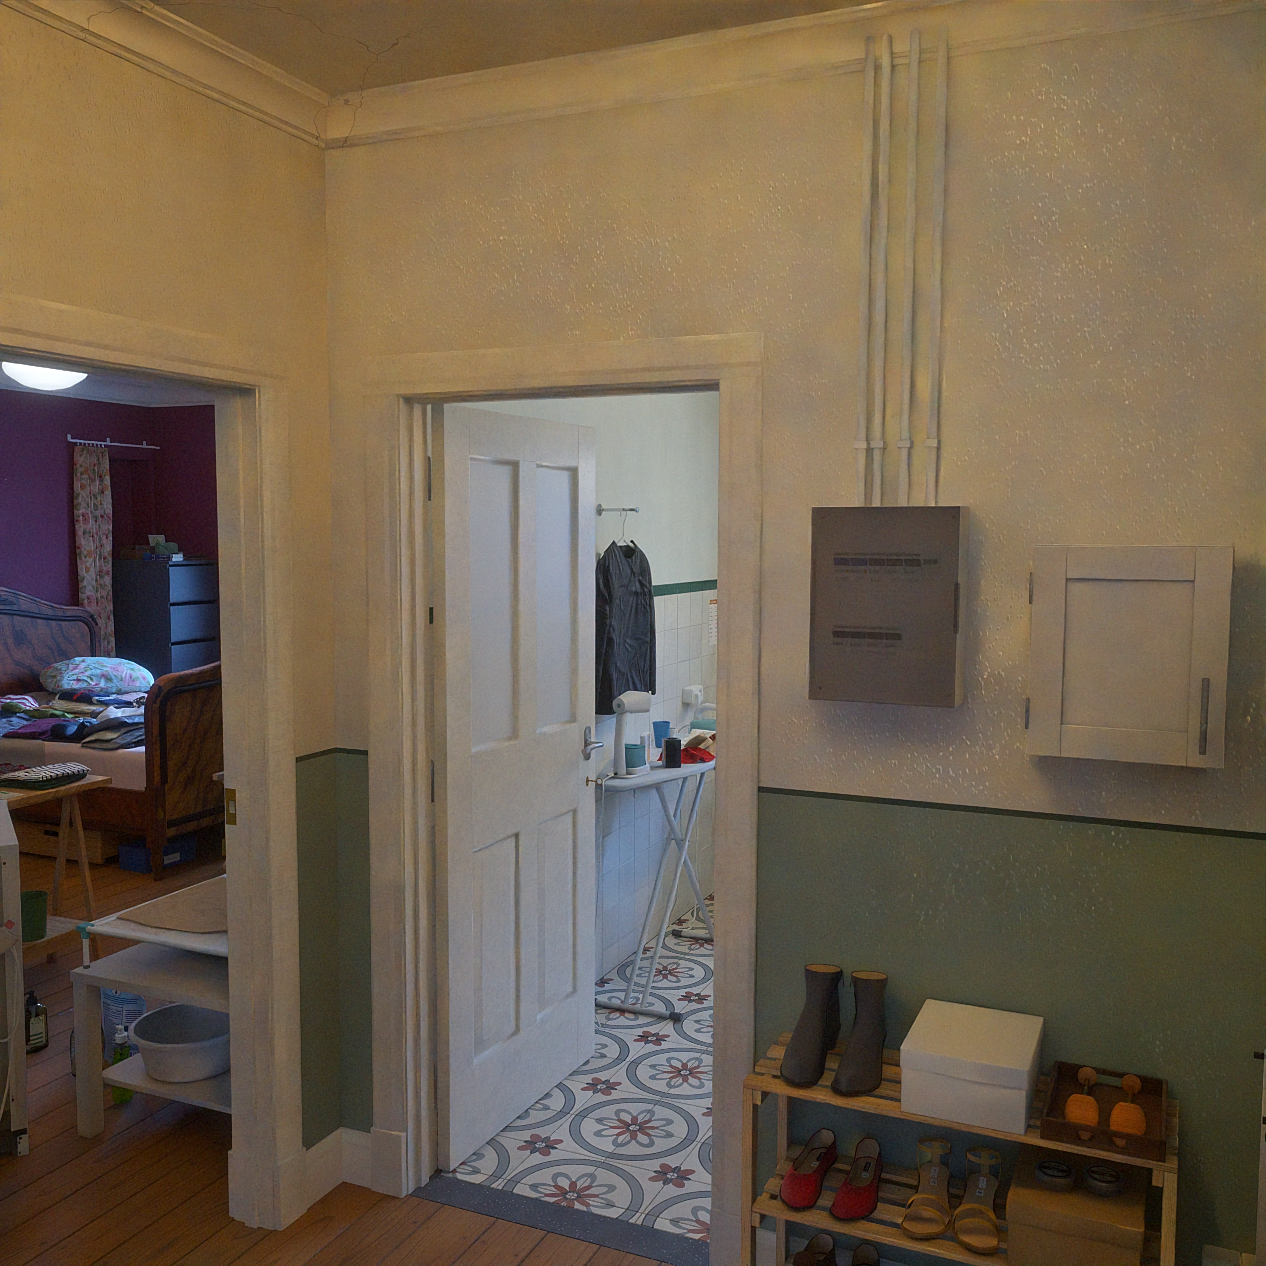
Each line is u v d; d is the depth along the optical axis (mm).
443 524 3161
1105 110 2345
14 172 2269
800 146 2584
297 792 3065
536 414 4111
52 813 6294
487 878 3423
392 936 3151
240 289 2813
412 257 2987
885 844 2627
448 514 3171
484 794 3382
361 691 3148
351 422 3096
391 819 3125
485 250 2905
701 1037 4211
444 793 3224
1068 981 2497
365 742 3156
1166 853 2403
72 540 8394
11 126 2260
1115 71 2333
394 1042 3176
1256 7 2226
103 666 7758
